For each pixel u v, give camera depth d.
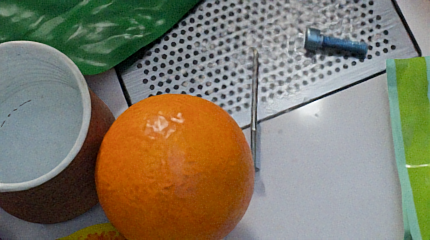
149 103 0.429
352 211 0.480
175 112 0.418
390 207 0.480
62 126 0.498
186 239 0.411
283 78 0.516
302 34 0.527
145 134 0.411
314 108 0.506
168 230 0.406
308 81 0.514
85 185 0.454
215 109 0.432
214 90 0.514
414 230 0.447
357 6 0.533
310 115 0.504
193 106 0.425
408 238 0.455
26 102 0.505
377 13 0.531
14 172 0.488
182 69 0.521
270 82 0.515
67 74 0.448
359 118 0.502
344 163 0.492
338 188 0.486
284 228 0.478
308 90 0.512
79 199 0.461
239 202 0.419
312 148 0.496
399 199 0.481
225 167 0.410
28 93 0.504
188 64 0.522
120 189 0.409
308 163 0.493
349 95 0.508
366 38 0.524
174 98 0.430
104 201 0.422
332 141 0.497
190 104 0.426
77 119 0.500
